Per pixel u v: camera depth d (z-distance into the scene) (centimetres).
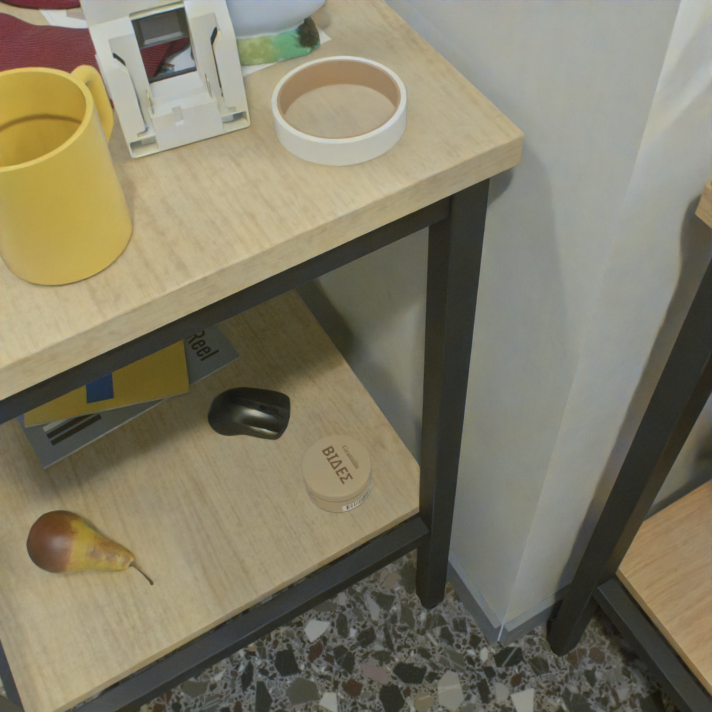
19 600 97.4
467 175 56.3
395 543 101.8
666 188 54.3
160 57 61.0
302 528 101.3
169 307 50.6
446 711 117.6
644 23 44.6
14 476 106.5
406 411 113.0
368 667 121.3
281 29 59.6
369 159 55.2
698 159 53.8
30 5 65.8
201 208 53.3
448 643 122.9
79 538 95.5
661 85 46.0
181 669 94.2
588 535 106.5
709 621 93.5
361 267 103.3
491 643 122.1
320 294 125.3
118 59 51.3
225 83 54.0
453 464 90.9
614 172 52.4
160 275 50.3
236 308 55.1
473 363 85.5
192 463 106.7
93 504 104.0
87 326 48.4
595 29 48.2
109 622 95.6
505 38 56.2
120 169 55.6
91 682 92.0
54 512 96.7
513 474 89.1
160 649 93.8
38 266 48.3
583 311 62.7
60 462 107.4
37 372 48.7
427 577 114.7
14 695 93.2
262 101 59.0
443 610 125.6
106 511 103.4
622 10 45.6
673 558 97.7
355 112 58.0
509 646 122.3
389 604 126.4
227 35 51.6
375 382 120.0
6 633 95.3
